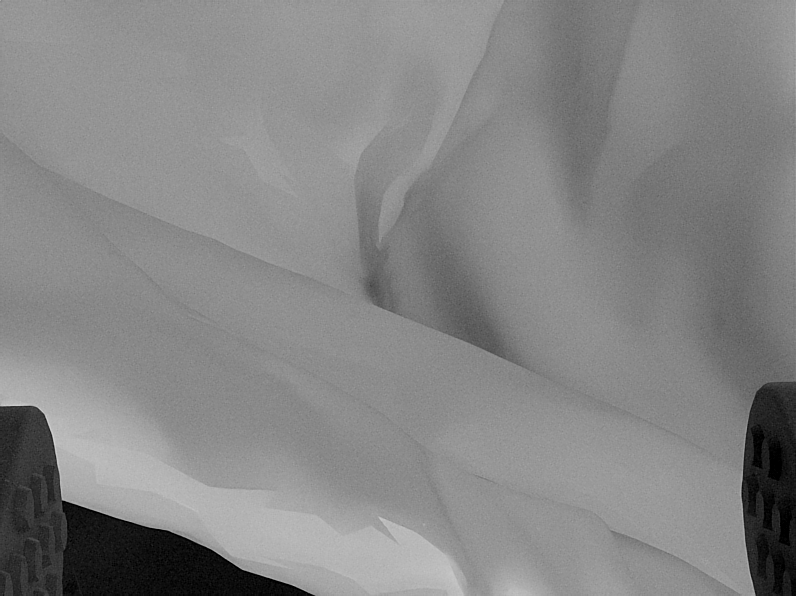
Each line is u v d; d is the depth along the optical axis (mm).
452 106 409
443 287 376
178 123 390
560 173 386
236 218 386
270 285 316
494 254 366
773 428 115
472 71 412
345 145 409
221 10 389
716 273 339
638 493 281
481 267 364
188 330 204
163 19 385
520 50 408
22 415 114
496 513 221
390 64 409
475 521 219
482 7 414
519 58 407
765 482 117
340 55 403
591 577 224
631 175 367
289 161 402
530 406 288
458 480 222
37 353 180
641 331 344
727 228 339
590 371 334
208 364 199
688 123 360
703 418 322
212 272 316
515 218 375
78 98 377
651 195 359
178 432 188
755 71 349
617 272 359
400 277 386
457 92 409
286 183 400
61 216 204
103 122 380
